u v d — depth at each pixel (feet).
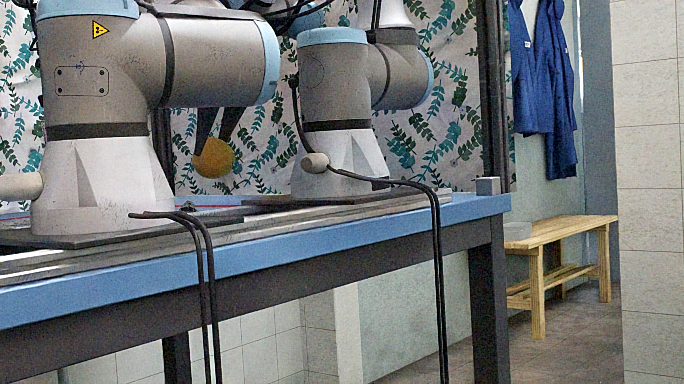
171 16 2.338
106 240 1.973
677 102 5.769
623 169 6.064
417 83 3.423
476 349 3.830
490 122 3.780
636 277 6.072
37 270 1.875
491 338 3.772
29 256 1.857
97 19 2.147
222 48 2.355
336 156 3.027
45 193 2.149
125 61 2.193
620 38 5.993
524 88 11.971
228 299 2.360
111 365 6.529
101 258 2.019
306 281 2.648
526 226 10.937
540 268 10.857
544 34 13.273
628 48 5.961
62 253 1.926
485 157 3.788
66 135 2.162
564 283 13.526
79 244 1.912
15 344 1.820
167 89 2.302
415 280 10.247
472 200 3.519
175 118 5.410
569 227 11.977
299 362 8.393
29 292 1.814
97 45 2.149
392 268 3.059
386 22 3.348
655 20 5.818
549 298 13.608
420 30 4.163
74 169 2.151
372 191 3.048
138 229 2.137
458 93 4.054
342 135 3.050
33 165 4.790
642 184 5.982
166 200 2.257
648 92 5.895
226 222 2.302
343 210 2.825
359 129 3.084
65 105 2.153
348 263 2.835
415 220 3.134
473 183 4.022
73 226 2.106
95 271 1.976
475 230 3.600
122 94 2.193
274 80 2.478
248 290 2.428
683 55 5.715
